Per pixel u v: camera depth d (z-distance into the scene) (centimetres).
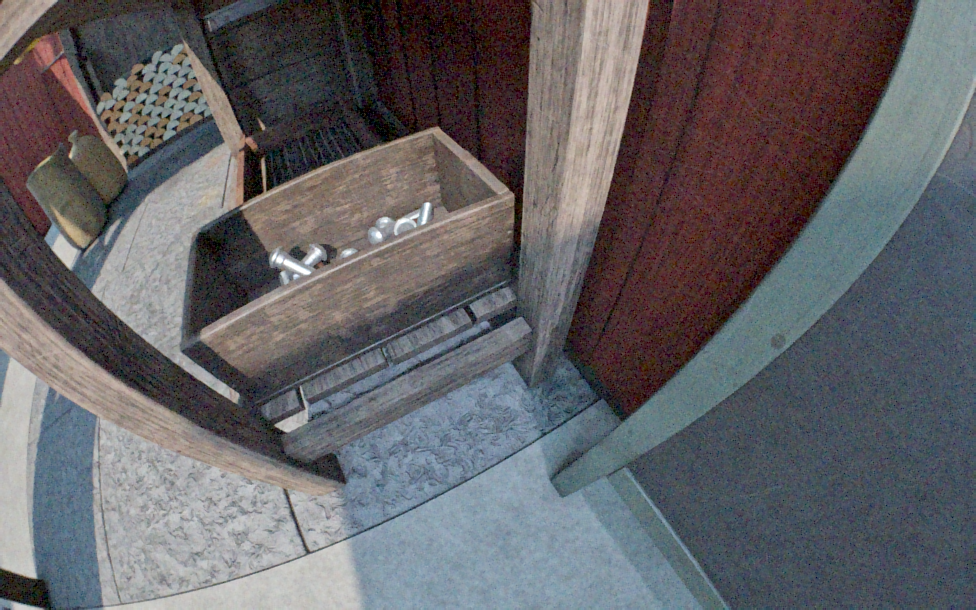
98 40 79.8
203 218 100.8
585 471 41.1
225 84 72.2
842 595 11.3
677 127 25.2
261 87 80.5
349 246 53.3
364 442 57.3
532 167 29.4
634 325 45.6
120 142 144.2
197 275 32.2
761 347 17.0
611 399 63.0
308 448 38.8
